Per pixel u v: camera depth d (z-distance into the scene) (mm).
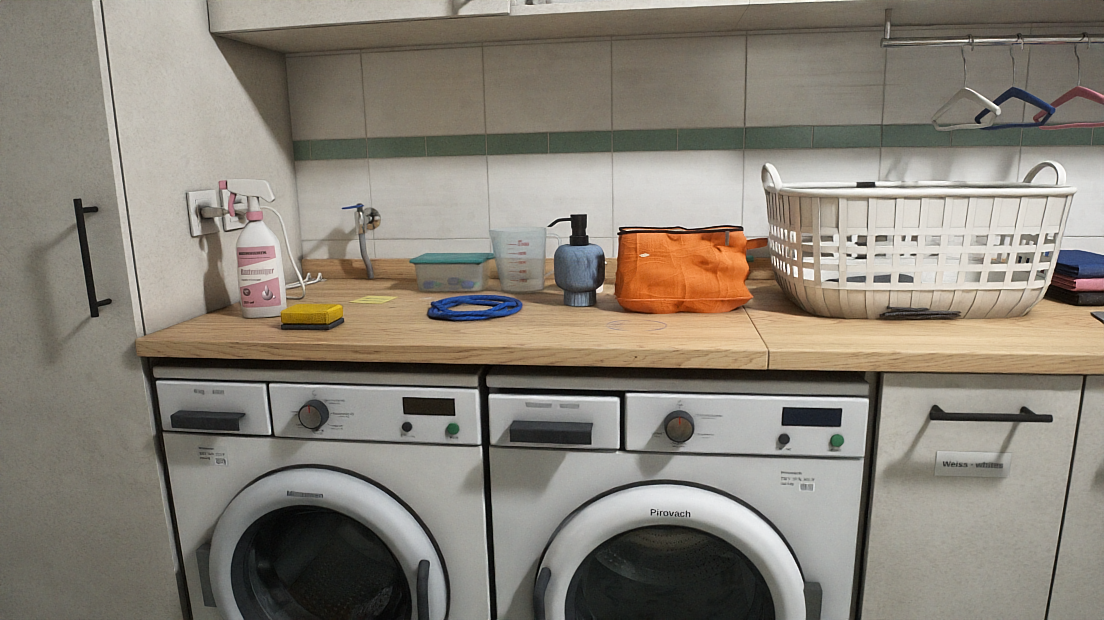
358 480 1204
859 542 1128
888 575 1110
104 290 1205
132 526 1304
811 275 1495
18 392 1279
